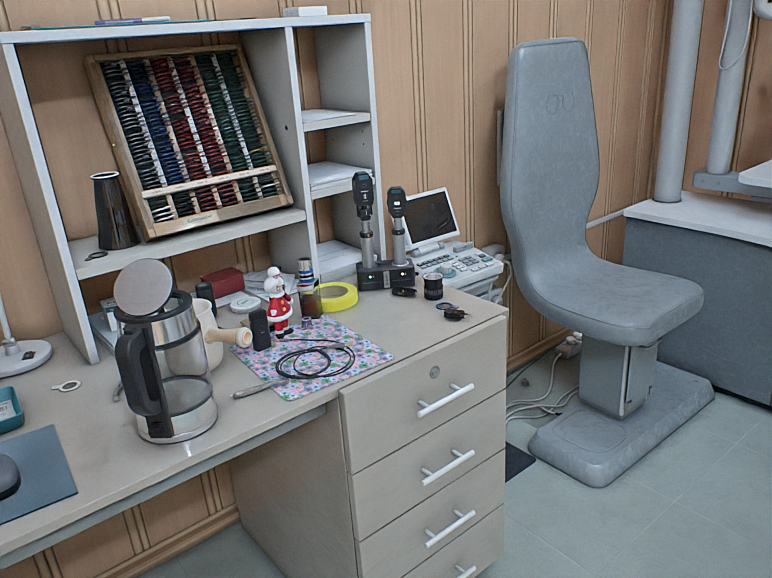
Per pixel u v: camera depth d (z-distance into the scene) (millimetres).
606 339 1848
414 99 1902
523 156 1951
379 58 1781
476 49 2008
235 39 1504
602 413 2151
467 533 1468
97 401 1127
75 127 1335
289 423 1124
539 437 2054
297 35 1604
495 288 2341
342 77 1579
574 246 2214
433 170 2027
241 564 1720
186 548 1781
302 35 1612
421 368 1214
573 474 1949
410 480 1282
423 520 1346
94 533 1606
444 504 1379
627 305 1888
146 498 980
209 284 1405
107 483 913
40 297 1379
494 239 2312
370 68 1496
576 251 2216
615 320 1832
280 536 1594
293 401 1085
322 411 1167
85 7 1289
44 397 1152
